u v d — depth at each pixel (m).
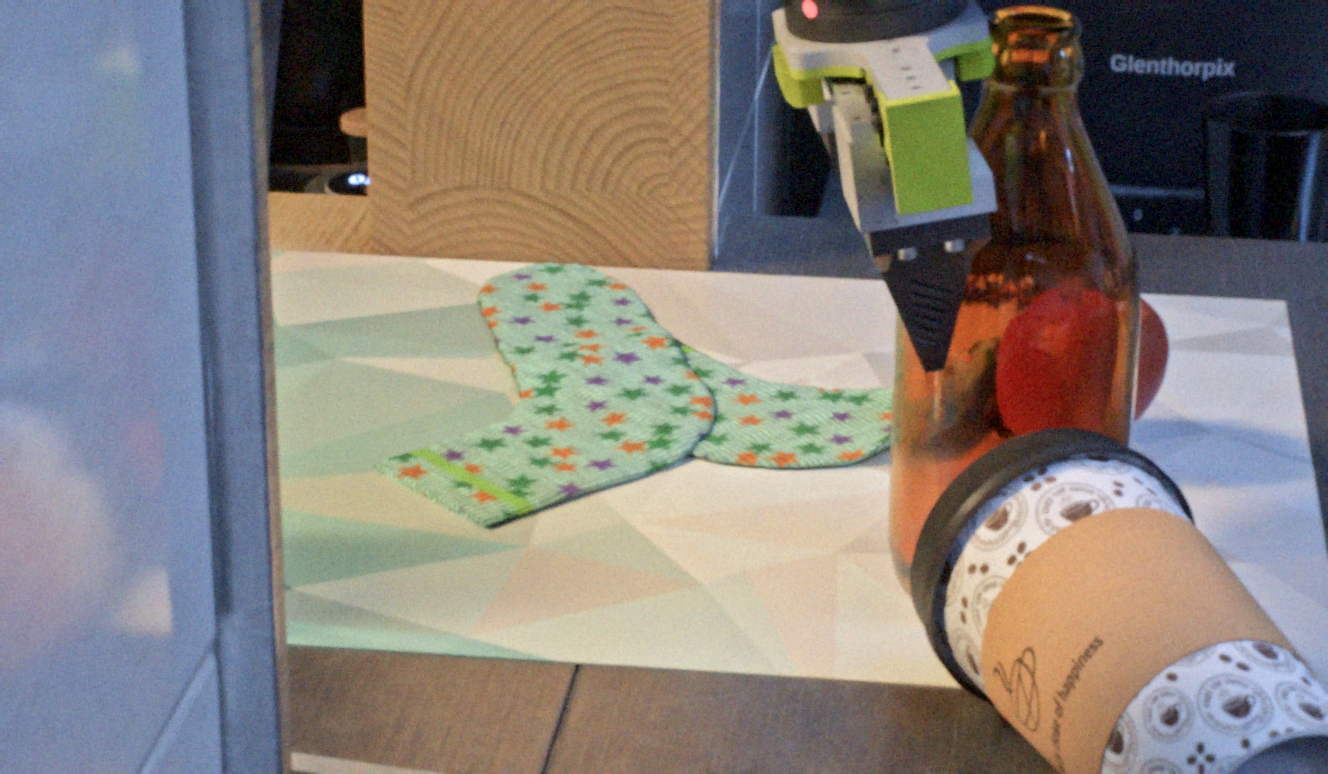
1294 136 1.432
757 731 0.937
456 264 1.310
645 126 1.286
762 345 1.228
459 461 1.111
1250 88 1.532
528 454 1.117
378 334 1.234
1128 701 0.840
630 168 1.293
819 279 1.298
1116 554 0.877
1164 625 0.850
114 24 0.472
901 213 0.873
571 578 1.032
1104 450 0.917
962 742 0.932
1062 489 0.904
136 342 0.493
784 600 1.018
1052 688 0.867
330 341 1.227
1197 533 0.899
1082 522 0.890
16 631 0.441
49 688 0.457
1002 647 0.889
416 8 1.278
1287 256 1.332
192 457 0.530
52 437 0.452
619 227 1.303
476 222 1.310
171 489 0.518
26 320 0.438
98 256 0.470
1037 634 0.875
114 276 0.479
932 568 0.918
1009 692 0.889
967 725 0.942
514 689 0.960
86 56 0.459
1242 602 0.865
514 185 1.302
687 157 1.288
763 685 0.965
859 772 0.915
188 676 0.535
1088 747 0.851
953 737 0.935
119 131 0.478
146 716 0.510
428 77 1.289
